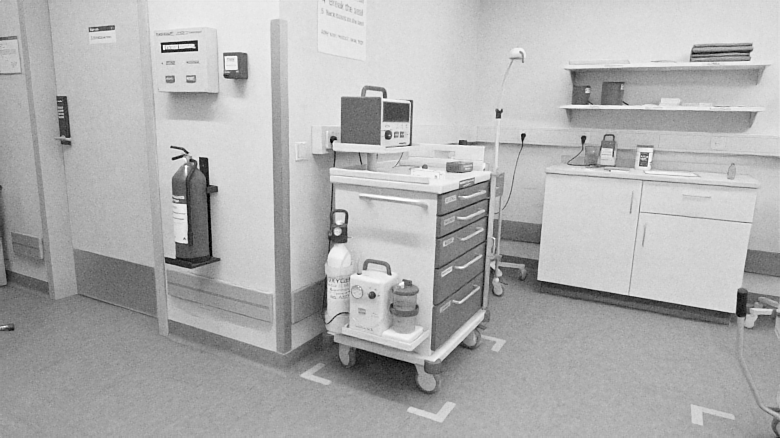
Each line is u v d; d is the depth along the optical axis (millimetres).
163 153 2609
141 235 2996
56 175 3225
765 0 3243
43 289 3385
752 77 3338
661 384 2451
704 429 2098
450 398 2277
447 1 3561
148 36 2508
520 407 2221
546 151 4037
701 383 2471
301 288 2456
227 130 2373
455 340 2397
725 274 3106
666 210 3202
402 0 3011
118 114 2917
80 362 2508
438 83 3592
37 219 3285
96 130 3038
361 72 2720
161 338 2797
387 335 2110
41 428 1984
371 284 2106
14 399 2176
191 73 2327
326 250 2632
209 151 2450
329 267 2237
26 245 3355
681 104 3416
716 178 3137
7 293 3405
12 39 3075
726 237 3073
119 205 3049
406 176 2114
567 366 2605
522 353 2737
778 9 3220
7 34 3107
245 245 2438
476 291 2627
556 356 2713
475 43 4123
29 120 3144
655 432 2068
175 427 2014
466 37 3942
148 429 1997
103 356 2575
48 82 3120
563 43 3850
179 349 2674
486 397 2294
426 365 2184
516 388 2378
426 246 2144
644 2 3558
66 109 3125
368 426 2055
